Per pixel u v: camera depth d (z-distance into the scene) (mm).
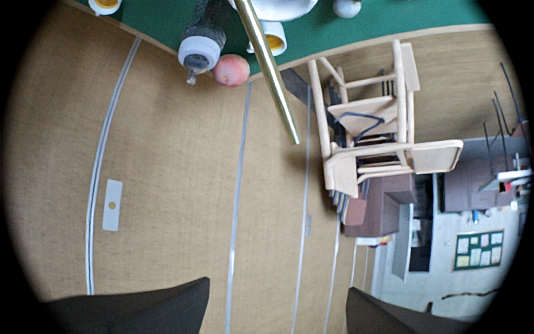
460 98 1513
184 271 818
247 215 1129
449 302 2837
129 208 684
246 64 477
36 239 402
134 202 701
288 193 1422
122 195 669
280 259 1308
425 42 1072
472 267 2759
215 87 1031
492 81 1127
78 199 543
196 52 301
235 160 1099
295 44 443
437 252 3360
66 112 520
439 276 3178
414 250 6444
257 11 239
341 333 2144
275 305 1235
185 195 870
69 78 519
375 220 1782
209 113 995
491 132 1912
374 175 1180
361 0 300
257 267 1148
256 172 1208
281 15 239
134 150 718
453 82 1347
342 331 2167
